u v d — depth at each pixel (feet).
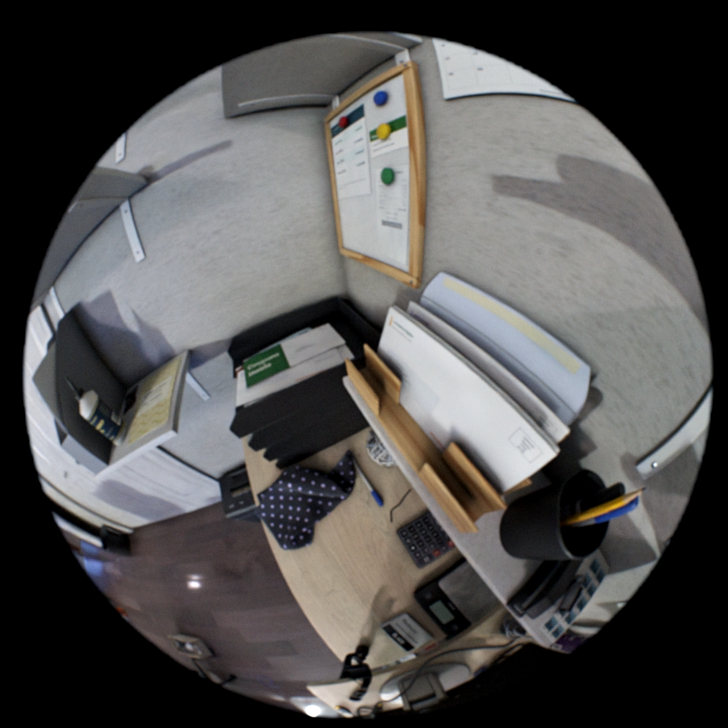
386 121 0.414
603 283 0.239
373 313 1.524
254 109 0.334
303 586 0.883
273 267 1.315
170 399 0.916
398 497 1.349
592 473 0.303
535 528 0.328
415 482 0.678
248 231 1.035
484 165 0.333
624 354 0.238
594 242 0.209
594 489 0.295
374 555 1.063
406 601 0.795
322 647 1.235
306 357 1.401
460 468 0.590
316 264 1.478
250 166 0.707
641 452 0.183
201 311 1.192
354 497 1.369
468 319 0.699
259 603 1.790
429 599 0.742
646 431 0.173
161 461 1.779
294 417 1.185
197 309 1.163
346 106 0.434
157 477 1.862
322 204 1.155
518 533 0.390
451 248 0.654
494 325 0.608
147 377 1.105
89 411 0.407
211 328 1.323
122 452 0.624
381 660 0.408
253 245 1.123
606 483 0.309
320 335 1.575
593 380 0.355
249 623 1.372
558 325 0.421
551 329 0.448
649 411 0.167
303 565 1.002
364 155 0.657
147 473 1.698
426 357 0.704
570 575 0.200
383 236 0.932
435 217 0.629
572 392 0.406
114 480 1.249
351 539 1.150
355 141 0.623
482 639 0.405
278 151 0.713
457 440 0.640
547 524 0.290
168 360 1.214
